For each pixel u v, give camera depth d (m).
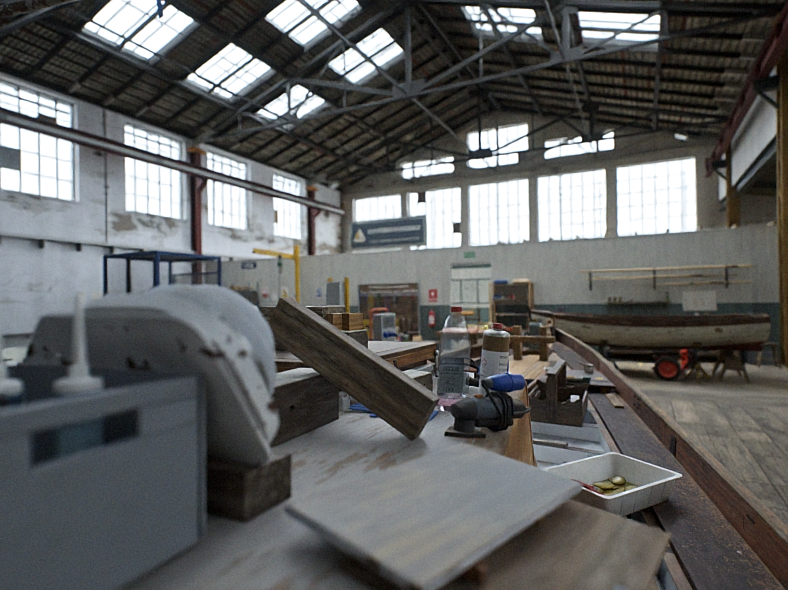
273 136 18.402
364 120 19.325
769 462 4.069
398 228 13.717
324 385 1.235
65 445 0.571
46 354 0.769
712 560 1.496
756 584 1.386
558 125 20.199
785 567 1.373
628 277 10.967
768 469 3.908
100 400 0.517
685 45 12.352
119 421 0.697
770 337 9.967
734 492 1.722
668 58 13.236
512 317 12.269
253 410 0.671
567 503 0.832
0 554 0.436
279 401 1.072
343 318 1.707
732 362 7.729
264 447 0.702
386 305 13.839
